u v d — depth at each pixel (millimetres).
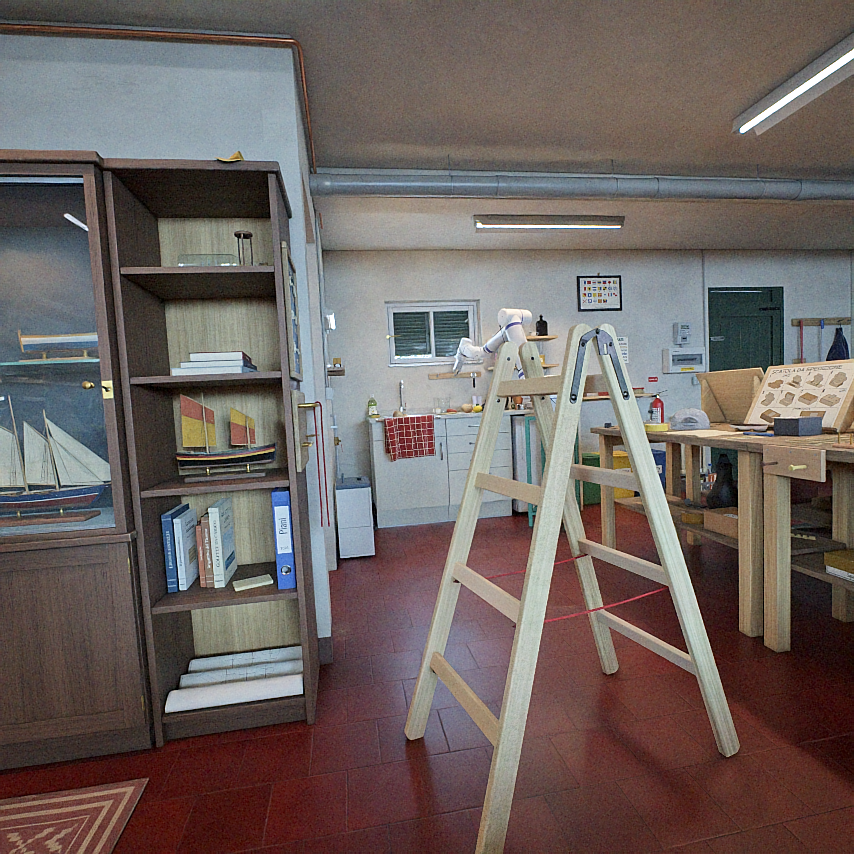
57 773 1384
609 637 1717
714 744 1363
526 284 4559
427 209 3032
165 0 1580
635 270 4728
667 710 1520
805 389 2130
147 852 1118
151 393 1565
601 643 1704
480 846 1032
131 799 1264
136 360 1465
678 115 2420
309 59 1893
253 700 1527
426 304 4538
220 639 1829
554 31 1813
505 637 2043
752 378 2512
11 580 1353
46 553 1358
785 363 5056
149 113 1700
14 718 1373
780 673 1678
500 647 1963
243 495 1813
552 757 1350
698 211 3307
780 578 1791
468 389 4525
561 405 1123
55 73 1646
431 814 1185
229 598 1500
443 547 3337
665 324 4811
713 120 2480
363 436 4393
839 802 1148
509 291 4536
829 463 1819
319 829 1158
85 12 1607
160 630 1513
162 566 1563
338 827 1161
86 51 1657
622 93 2217
